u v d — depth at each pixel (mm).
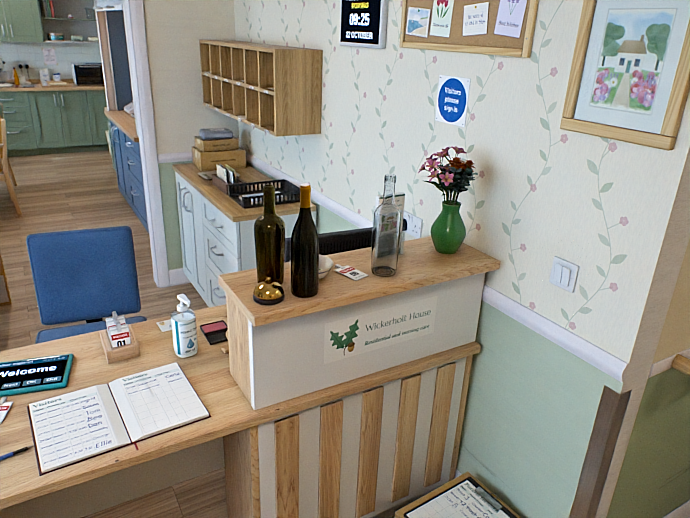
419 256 1815
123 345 1789
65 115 7512
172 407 1561
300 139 3005
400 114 2183
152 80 3437
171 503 2177
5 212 5315
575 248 1569
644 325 1451
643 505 1910
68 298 2484
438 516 1892
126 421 1509
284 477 1721
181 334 1773
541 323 1705
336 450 1798
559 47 1507
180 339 1780
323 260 1667
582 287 1570
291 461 1712
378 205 1716
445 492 1994
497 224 1820
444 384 1963
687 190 1319
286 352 1565
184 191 3569
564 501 1764
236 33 3569
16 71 7518
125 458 1389
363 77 2368
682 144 1268
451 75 1894
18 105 7199
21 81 7450
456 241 1801
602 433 1591
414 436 1981
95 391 1618
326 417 1721
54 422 1488
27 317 3478
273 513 1771
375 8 2164
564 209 1580
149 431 1466
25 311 3548
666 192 1318
